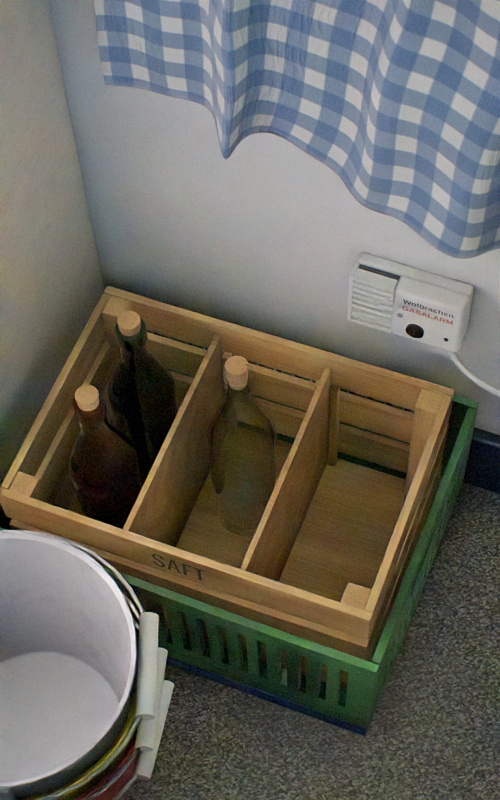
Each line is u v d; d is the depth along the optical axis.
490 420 1.436
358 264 1.282
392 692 1.412
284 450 1.518
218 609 1.267
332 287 1.357
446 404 1.314
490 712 1.393
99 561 1.208
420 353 1.388
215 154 1.259
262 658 1.394
